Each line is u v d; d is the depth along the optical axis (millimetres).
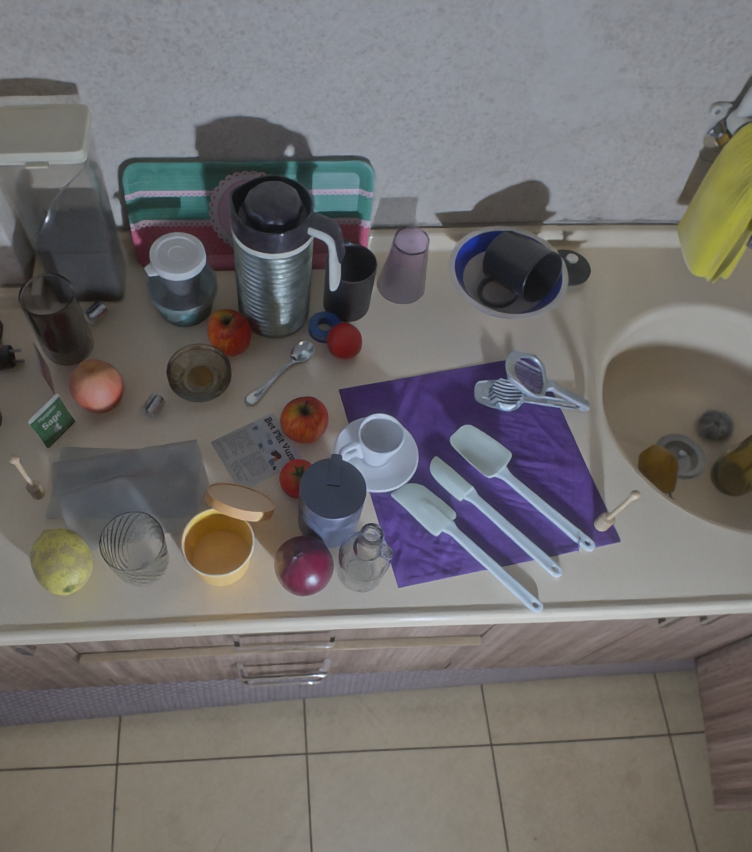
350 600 943
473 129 1043
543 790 1657
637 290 1202
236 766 1661
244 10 870
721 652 1559
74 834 1588
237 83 960
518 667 1654
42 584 893
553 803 1645
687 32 917
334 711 1722
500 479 1031
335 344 1084
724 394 1284
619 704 1750
